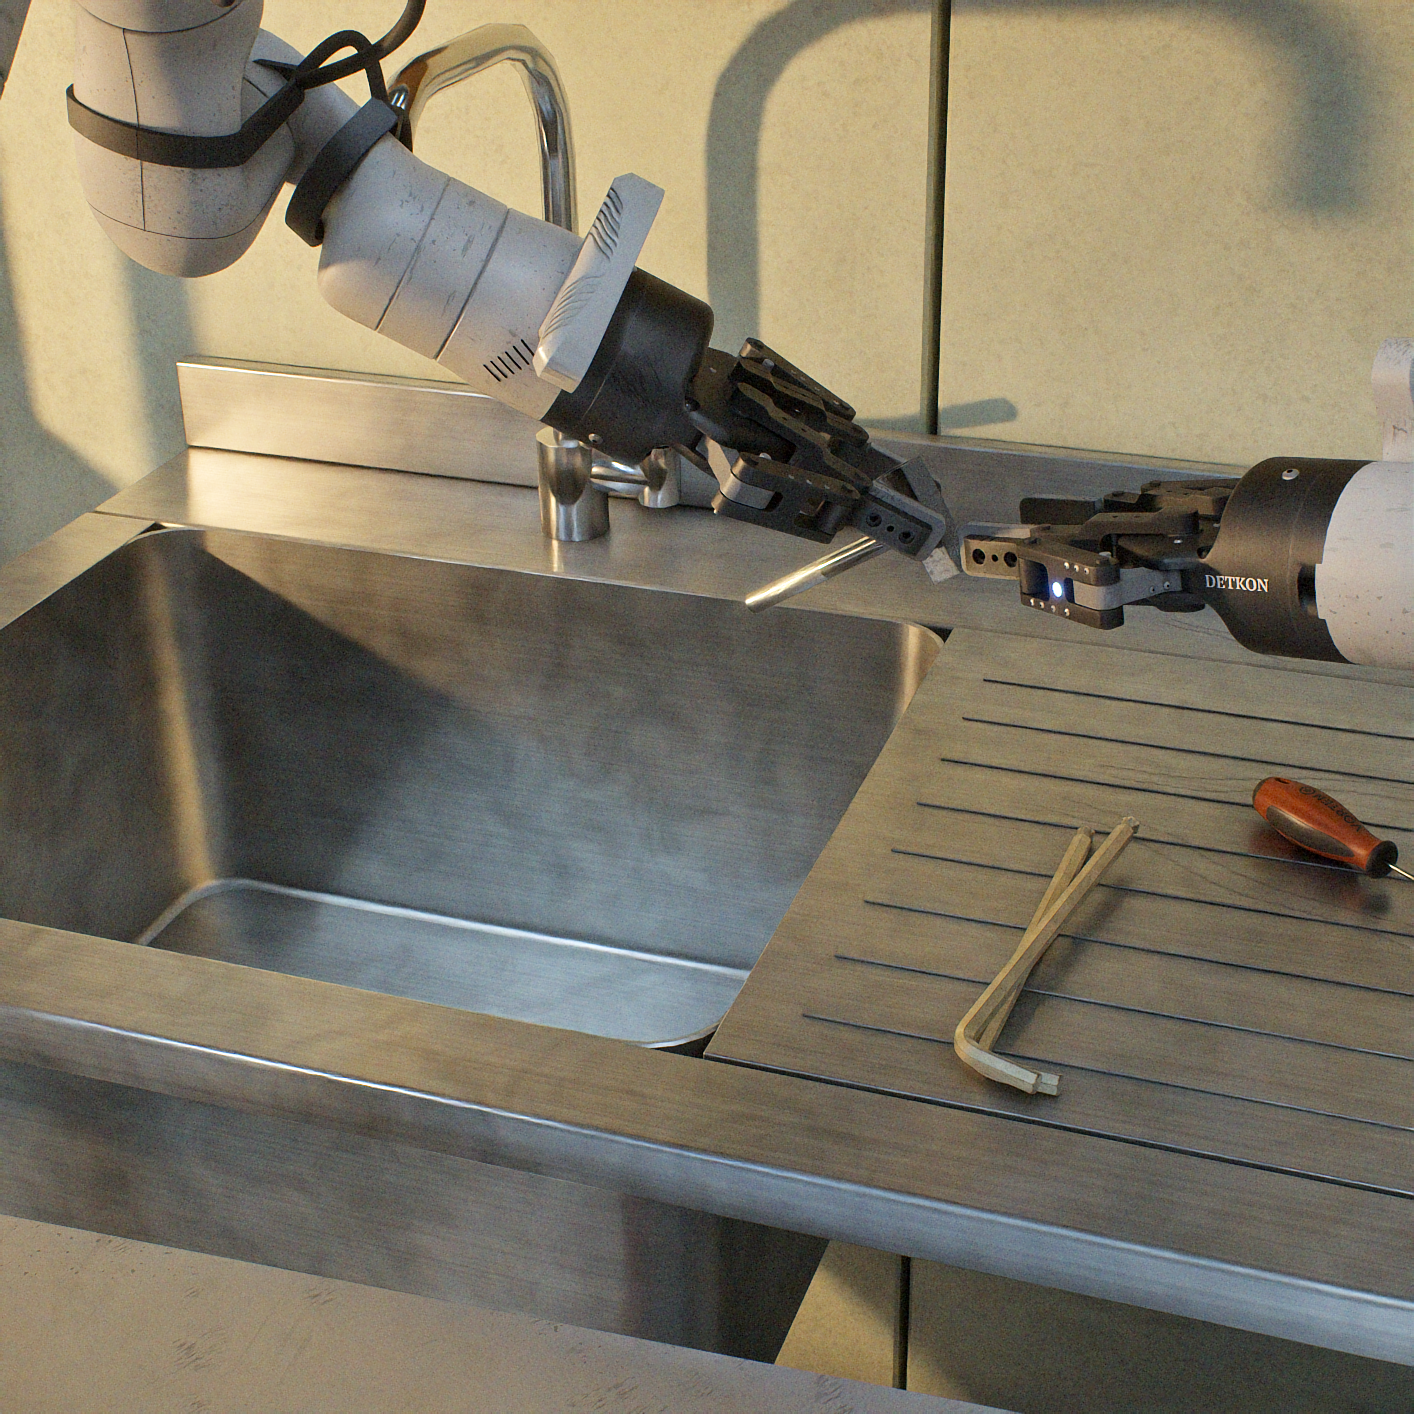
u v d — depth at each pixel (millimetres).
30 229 1484
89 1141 1034
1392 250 1201
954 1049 891
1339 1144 835
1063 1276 803
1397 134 1175
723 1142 841
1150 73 1202
